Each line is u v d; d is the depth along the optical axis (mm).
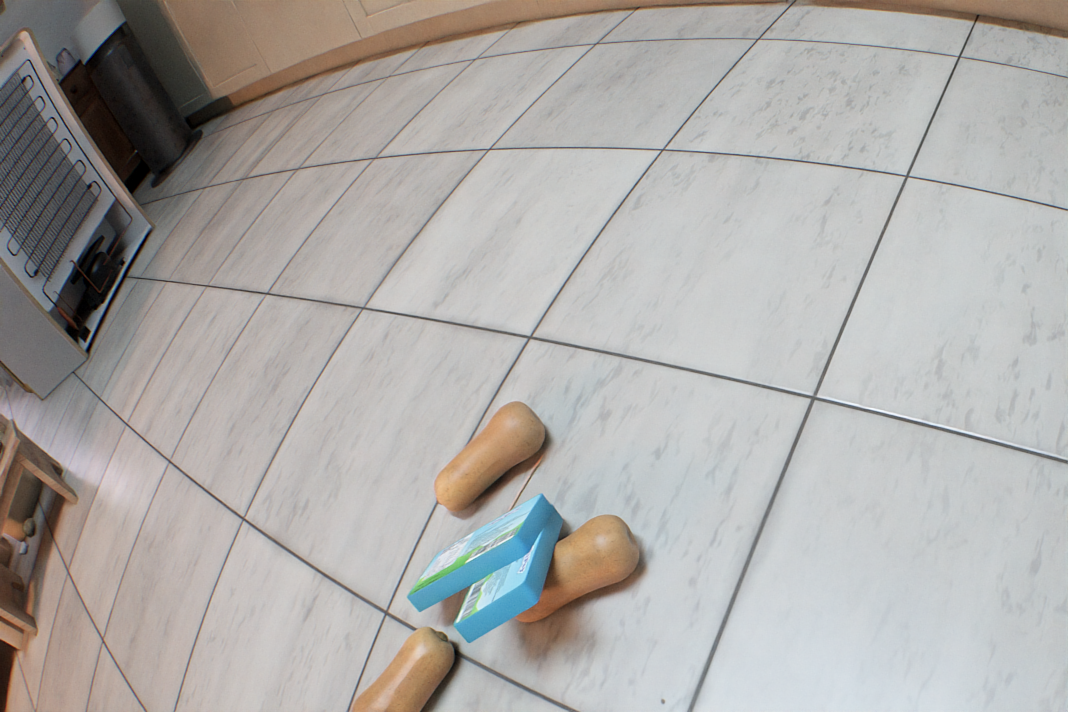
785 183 796
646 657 556
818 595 568
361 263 848
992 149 801
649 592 581
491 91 1038
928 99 862
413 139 1005
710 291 724
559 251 785
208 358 830
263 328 829
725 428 646
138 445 775
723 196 796
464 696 550
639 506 618
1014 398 633
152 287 1033
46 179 664
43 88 494
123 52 915
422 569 610
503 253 799
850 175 793
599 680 550
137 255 1178
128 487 734
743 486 618
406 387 718
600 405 672
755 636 557
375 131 1065
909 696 525
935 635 545
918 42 946
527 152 906
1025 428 619
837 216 760
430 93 1095
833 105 870
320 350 775
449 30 1238
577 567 545
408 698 511
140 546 673
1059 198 752
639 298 731
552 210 826
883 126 837
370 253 856
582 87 982
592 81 987
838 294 706
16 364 822
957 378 648
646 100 929
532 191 854
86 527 716
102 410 860
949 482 602
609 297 737
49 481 663
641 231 782
